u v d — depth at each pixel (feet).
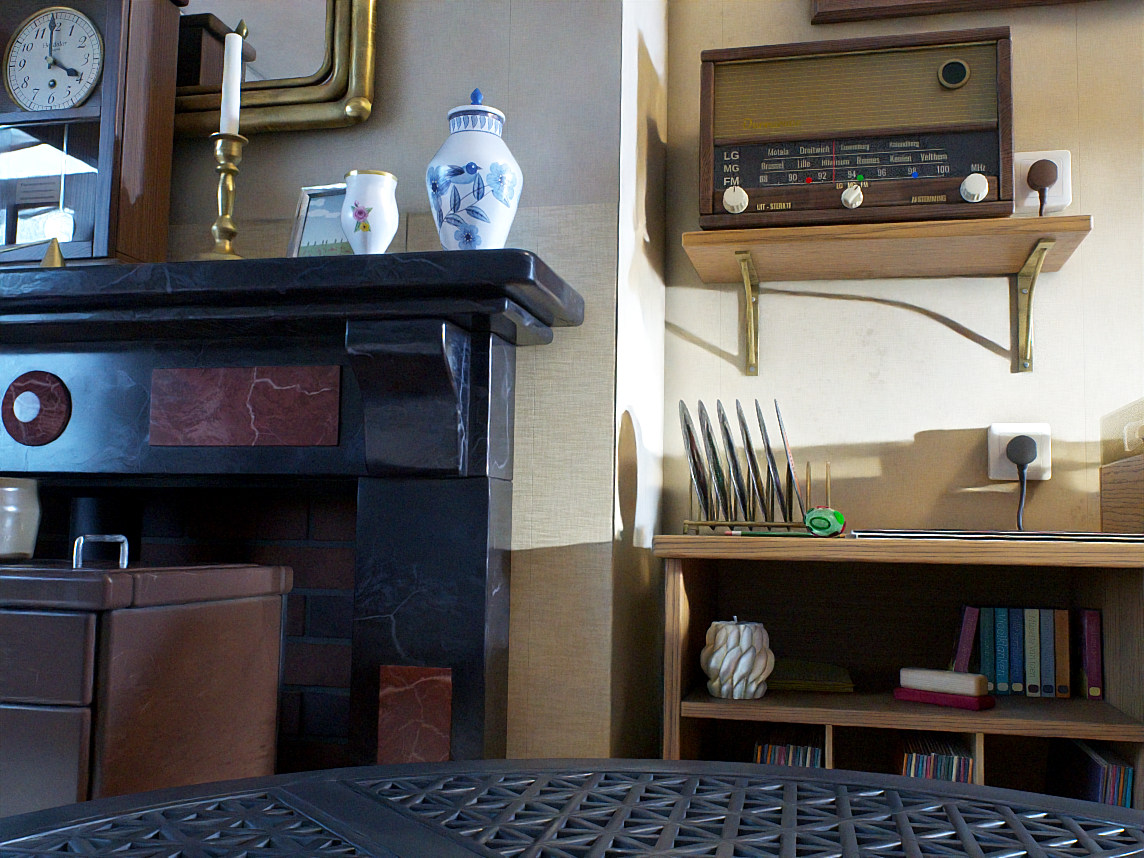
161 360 4.712
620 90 4.751
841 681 4.744
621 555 4.713
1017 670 4.647
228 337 4.653
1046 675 4.602
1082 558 3.921
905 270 5.475
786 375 5.708
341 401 4.508
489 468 4.363
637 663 5.073
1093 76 5.504
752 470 4.508
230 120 4.467
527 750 4.570
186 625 3.848
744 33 5.924
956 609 5.324
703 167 5.203
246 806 2.724
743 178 5.201
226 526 5.917
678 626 4.322
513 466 4.681
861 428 5.599
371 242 4.192
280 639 4.501
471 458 4.361
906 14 5.702
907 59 5.080
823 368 5.669
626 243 4.842
